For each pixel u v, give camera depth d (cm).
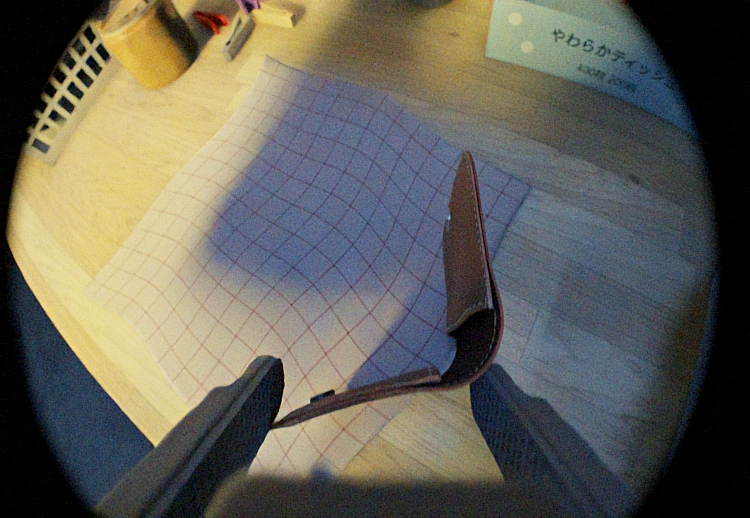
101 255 30.0
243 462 9.7
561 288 21.7
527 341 21.1
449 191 25.3
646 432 17.9
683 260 20.5
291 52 33.7
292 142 29.5
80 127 37.9
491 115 26.9
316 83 31.3
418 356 21.9
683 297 19.8
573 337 20.6
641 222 21.9
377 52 31.4
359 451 20.9
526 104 26.6
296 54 33.4
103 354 26.6
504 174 24.8
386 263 24.4
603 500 5.7
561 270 22.1
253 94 32.4
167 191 30.5
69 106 39.9
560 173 24.2
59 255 31.4
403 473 20.0
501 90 27.5
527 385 20.3
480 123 26.8
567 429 8.4
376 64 30.9
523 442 8.8
